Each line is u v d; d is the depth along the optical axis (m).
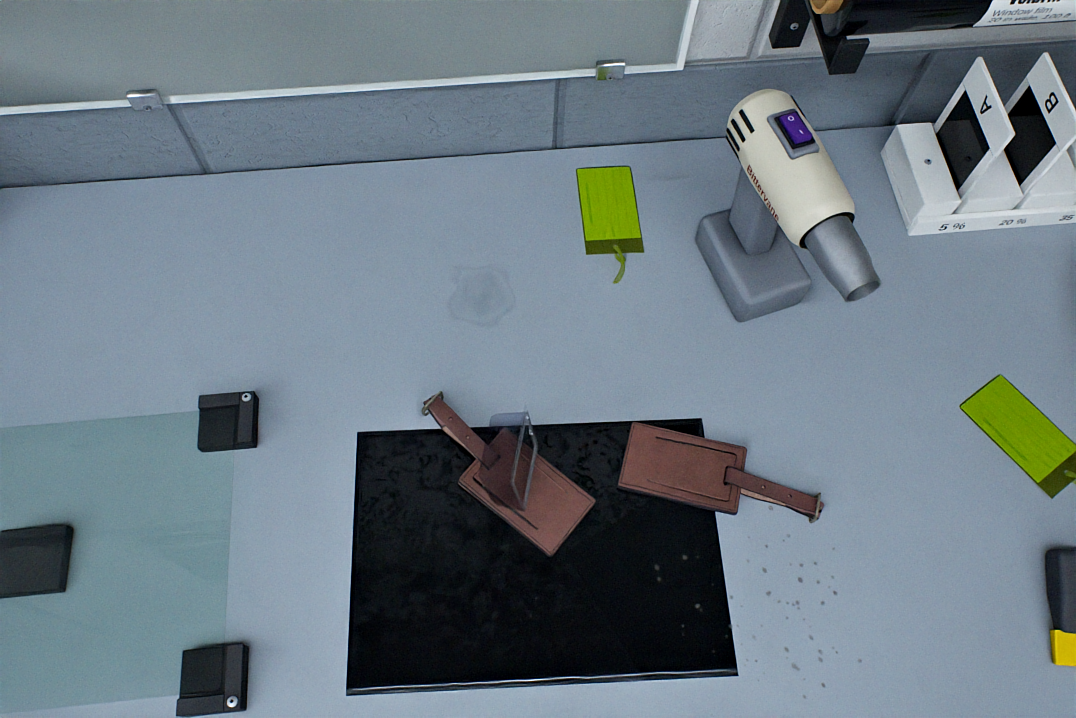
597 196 0.977
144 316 0.904
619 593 0.788
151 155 0.957
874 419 0.867
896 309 0.922
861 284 0.714
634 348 0.897
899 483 0.838
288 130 0.943
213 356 0.885
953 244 0.960
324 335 0.898
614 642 0.770
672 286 0.930
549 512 0.812
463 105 0.936
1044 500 0.833
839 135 1.024
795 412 0.869
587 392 0.875
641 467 0.833
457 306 0.915
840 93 0.980
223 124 0.925
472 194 0.978
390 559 0.799
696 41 0.886
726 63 0.919
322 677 0.753
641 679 0.757
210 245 0.943
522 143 1.002
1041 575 0.802
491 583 0.791
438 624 0.774
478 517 0.817
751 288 0.873
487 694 0.750
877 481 0.839
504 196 0.978
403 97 0.915
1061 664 0.763
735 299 0.890
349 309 0.912
